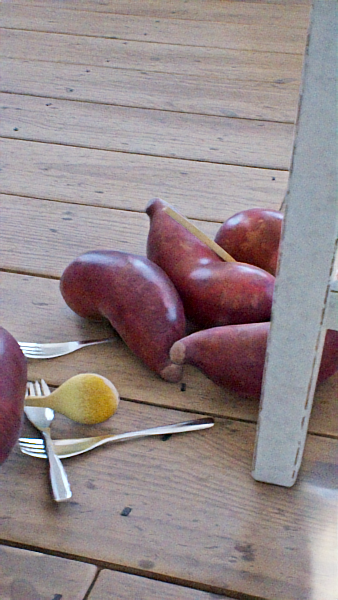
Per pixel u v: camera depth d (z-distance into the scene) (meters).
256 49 1.629
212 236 0.995
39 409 0.722
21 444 0.670
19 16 1.802
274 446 0.630
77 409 0.696
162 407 0.740
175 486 0.650
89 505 0.634
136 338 0.751
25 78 1.469
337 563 0.591
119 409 0.728
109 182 1.118
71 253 0.957
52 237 0.988
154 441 0.693
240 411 0.727
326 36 0.479
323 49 0.483
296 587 0.574
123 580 0.577
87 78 1.474
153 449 0.685
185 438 0.697
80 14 1.827
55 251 0.960
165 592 0.569
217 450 0.685
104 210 1.050
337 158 0.511
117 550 0.599
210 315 0.775
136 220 1.028
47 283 0.902
